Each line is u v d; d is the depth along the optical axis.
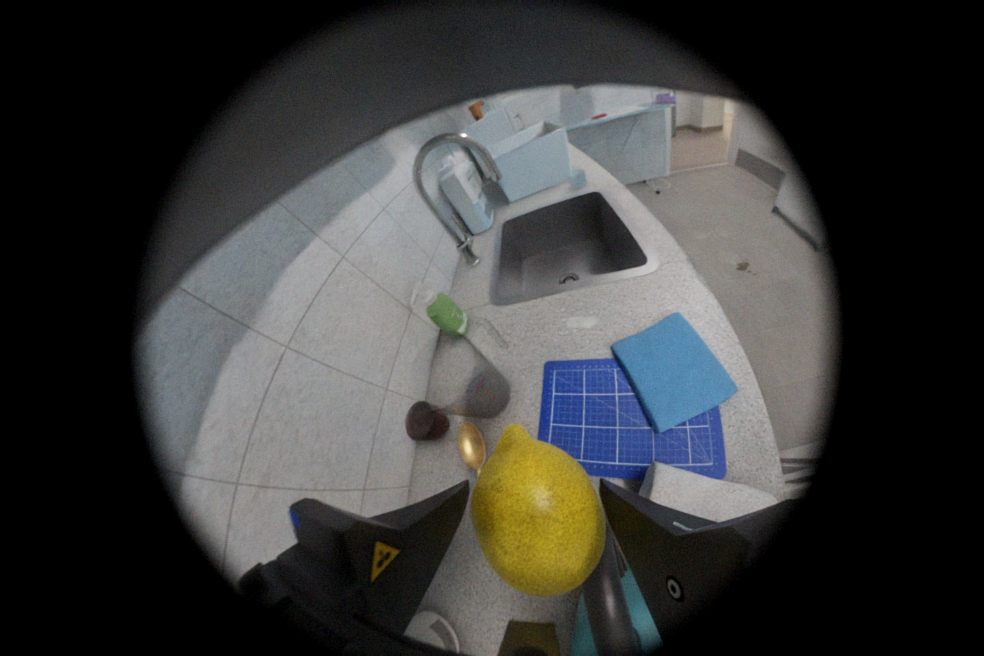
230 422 0.135
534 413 0.306
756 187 0.841
